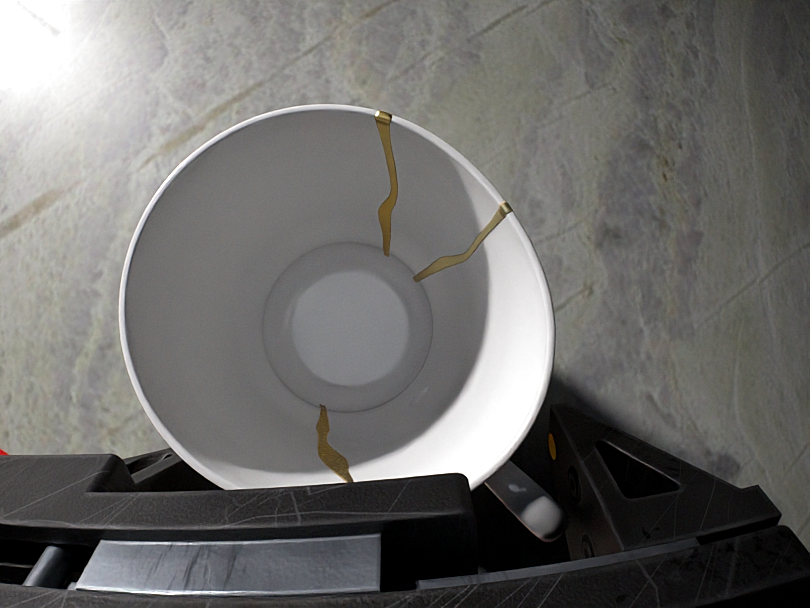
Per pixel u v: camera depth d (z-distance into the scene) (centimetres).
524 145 19.4
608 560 5.5
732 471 18.2
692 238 19.3
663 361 18.6
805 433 18.6
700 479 8.4
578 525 9.8
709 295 19.1
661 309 18.9
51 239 17.7
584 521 9.3
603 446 10.0
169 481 8.6
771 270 19.4
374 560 5.4
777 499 18.1
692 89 20.3
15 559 6.3
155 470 8.4
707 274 19.2
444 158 9.7
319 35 19.5
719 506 7.7
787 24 21.5
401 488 6.1
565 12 20.4
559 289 18.7
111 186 18.1
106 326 17.4
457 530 5.7
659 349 18.6
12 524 5.7
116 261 17.8
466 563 6.0
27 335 17.2
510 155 19.3
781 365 18.9
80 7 19.1
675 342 18.7
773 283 19.4
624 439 9.9
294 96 19.1
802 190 20.1
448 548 5.9
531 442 17.9
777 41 21.2
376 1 19.9
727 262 19.3
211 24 19.3
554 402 18.1
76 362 17.2
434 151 9.7
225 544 5.7
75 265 17.7
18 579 6.3
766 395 18.7
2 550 6.4
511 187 19.1
